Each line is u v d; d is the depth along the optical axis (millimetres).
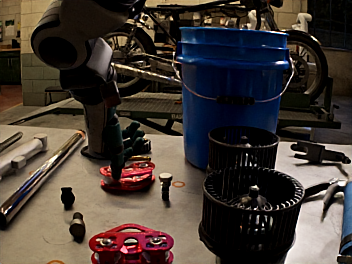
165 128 2720
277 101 860
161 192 739
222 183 526
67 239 574
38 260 503
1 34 7690
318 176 864
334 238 578
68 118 4654
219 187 532
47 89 4787
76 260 517
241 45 762
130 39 2624
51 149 1021
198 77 829
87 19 311
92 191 767
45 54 342
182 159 979
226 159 665
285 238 444
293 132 4247
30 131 1194
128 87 2844
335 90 7163
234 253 436
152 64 2660
